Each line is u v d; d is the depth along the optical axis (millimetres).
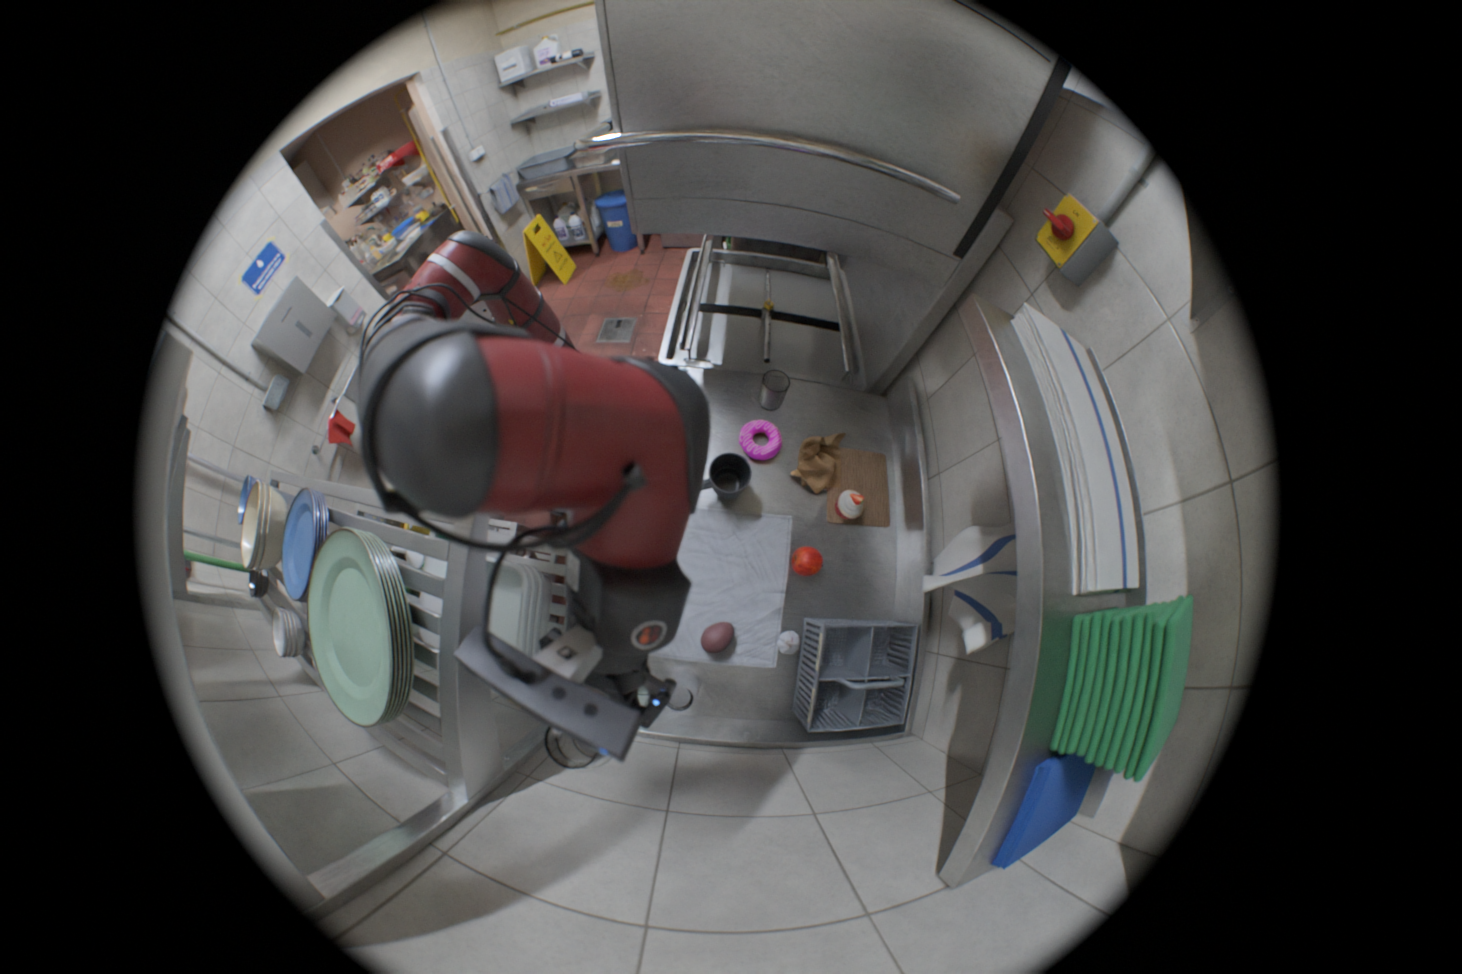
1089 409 166
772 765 452
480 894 89
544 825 222
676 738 522
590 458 135
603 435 136
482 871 118
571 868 167
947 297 483
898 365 747
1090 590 134
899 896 118
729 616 691
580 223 1837
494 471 99
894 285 673
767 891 164
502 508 120
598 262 2116
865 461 774
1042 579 162
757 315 1200
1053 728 128
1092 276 145
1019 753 128
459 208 1618
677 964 70
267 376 343
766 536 733
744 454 781
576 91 812
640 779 376
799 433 796
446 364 81
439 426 79
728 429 796
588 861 185
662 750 483
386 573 217
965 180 223
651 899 147
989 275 376
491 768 260
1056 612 155
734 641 678
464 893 81
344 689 177
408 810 141
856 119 200
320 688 219
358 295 673
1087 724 93
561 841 204
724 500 754
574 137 1223
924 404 688
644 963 67
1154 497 120
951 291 464
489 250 282
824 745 514
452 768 208
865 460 775
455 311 299
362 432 78
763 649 674
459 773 207
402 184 1028
